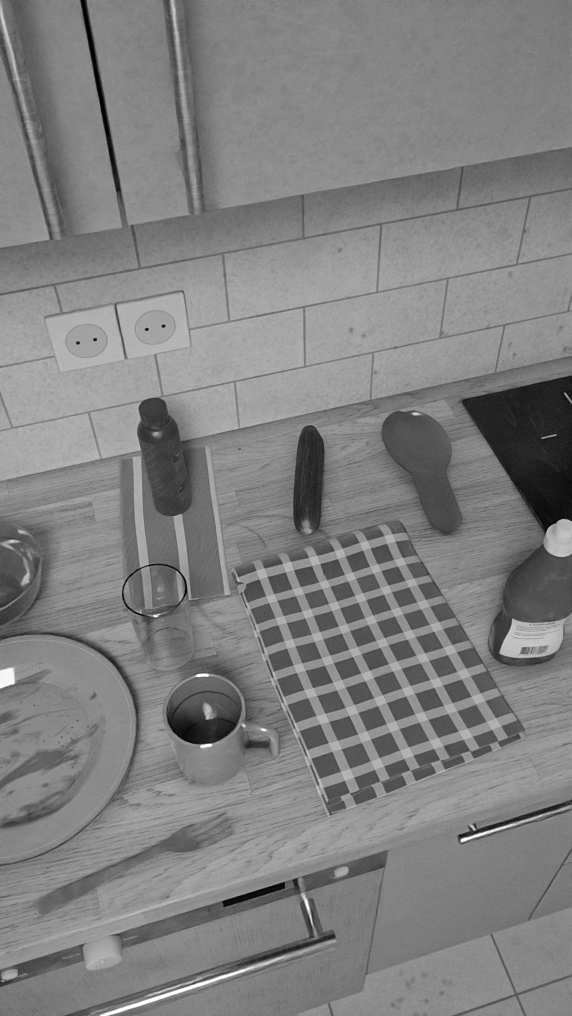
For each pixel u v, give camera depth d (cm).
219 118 58.5
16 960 83.7
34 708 96.6
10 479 121.1
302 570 108.1
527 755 92.8
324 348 119.8
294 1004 142.6
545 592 88.9
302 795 90.6
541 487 116.7
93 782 89.5
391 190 104.6
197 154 55.4
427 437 123.5
